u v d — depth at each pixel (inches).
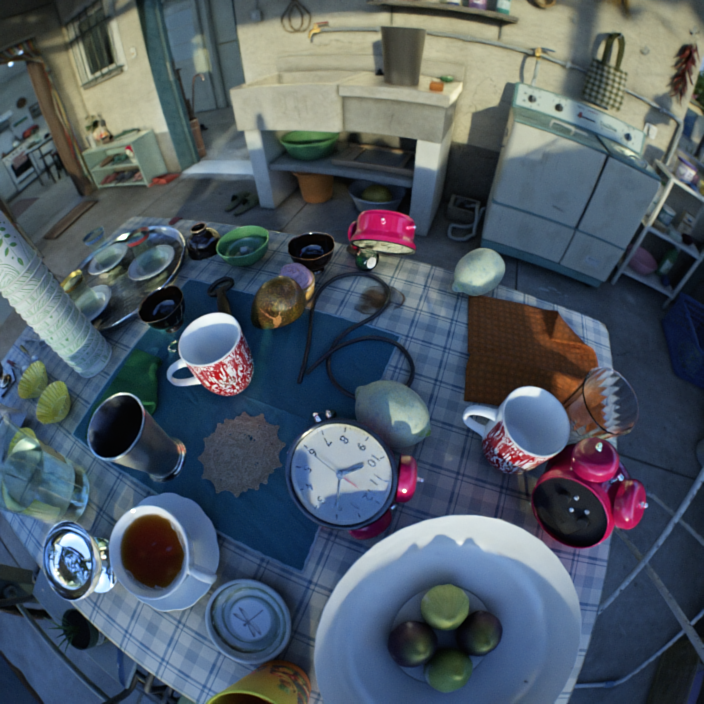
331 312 20.54
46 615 27.76
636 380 50.18
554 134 41.21
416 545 12.25
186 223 27.53
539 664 8.82
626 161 37.69
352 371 18.14
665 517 36.04
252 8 47.46
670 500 37.37
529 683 8.38
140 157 88.51
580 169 43.72
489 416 13.39
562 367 17.89
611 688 22.89
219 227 26.61
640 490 8.96
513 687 8.64
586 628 10.20
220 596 11.51
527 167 48.48
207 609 10.98
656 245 60.42
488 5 35.45
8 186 131.40
